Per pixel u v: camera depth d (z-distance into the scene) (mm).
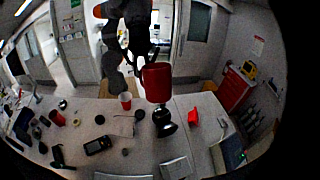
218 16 1252
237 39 1146
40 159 153
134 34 259
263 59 465
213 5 1037
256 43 588
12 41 973
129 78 1141
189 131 386
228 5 902
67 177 150
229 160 111
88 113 506
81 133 387
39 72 1906
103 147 322
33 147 187
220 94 1461
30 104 467
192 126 407
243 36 928
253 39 649
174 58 1859
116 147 347
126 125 452
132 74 2726
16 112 314
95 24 1922
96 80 2258
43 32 2907
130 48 283
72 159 249
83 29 1491
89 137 376
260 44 478
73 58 1775
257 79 672
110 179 198
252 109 682
